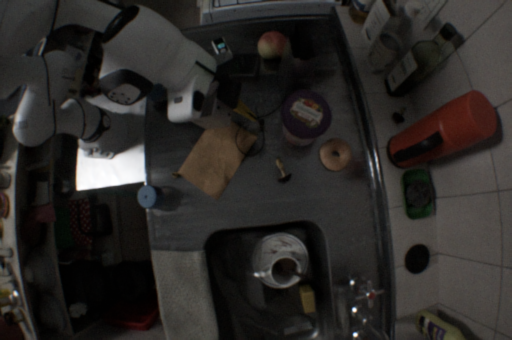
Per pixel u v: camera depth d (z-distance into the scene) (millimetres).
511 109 247
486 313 288
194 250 535
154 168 569
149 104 598
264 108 598
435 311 462
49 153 805
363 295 436
